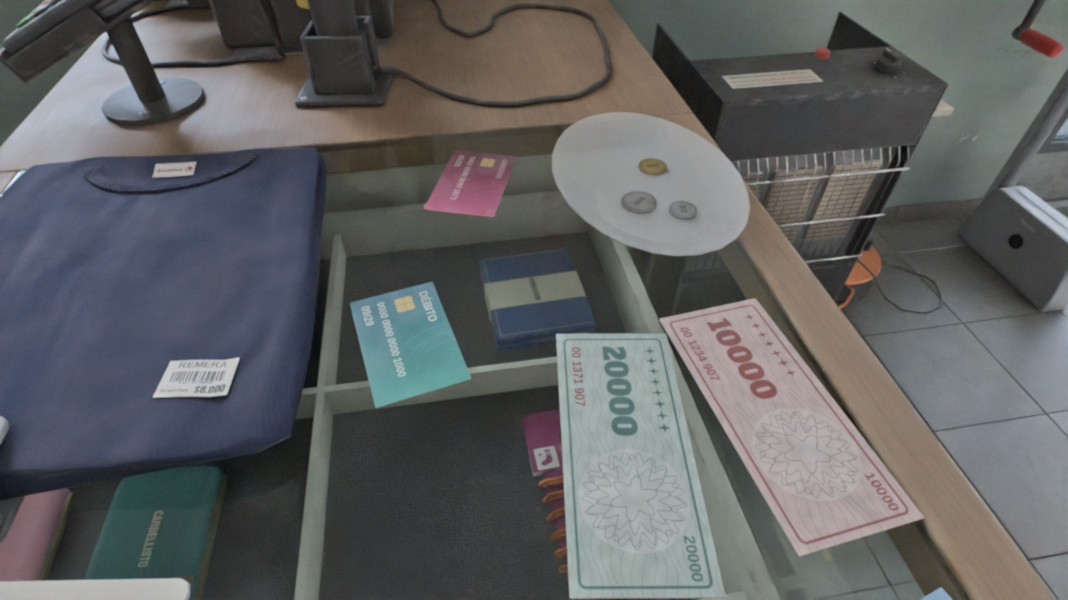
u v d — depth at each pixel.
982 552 0.261
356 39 0.526
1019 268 1.679
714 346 0.346
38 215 0.412
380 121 0.538
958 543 0.264
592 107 0.555
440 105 0.560
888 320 1.615
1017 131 1.729
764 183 1.099
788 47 1.428
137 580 0.233
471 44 0.661
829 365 0.336
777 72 1.065
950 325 1.600
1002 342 1.556
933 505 0.277
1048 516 1.220
